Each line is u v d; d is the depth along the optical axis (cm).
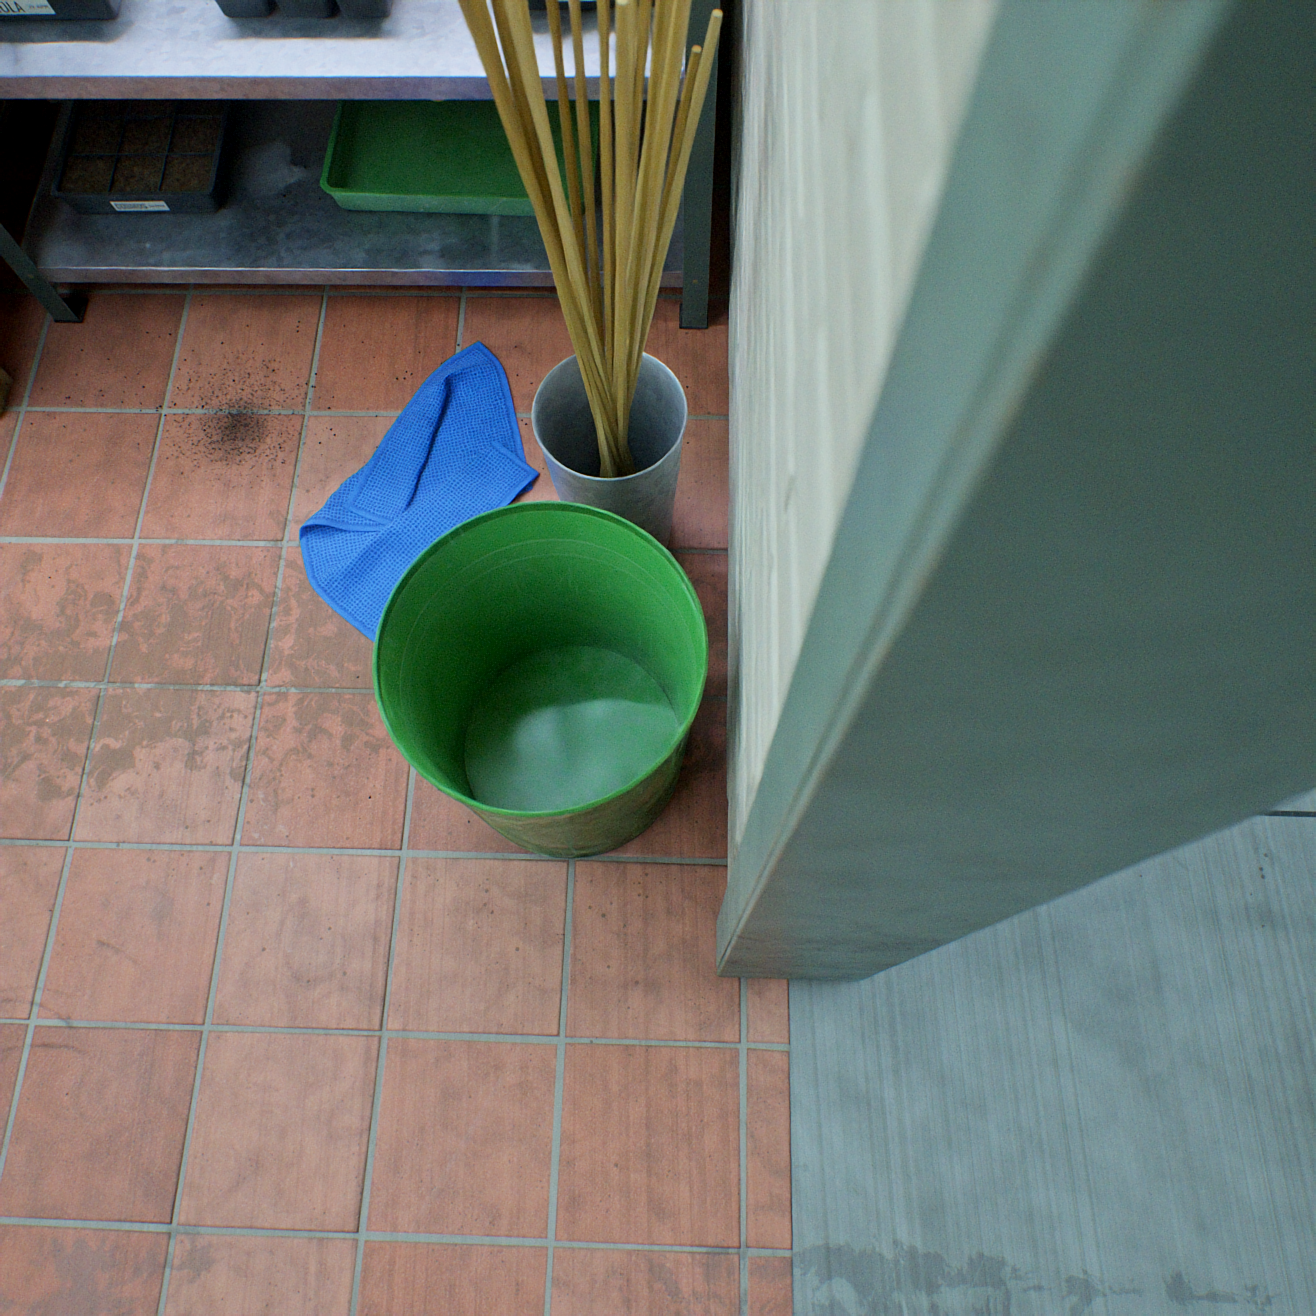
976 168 17.5
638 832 132.2
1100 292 13.6
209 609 146.9
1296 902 129.6
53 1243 120.4
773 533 72.1
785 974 121.9
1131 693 27.9
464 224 153.6
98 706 142.6
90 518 152.3
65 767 139.6
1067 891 59.0
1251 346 14.5
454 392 157.5
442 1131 123.4
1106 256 13.0
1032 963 127.9
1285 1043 124.1
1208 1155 120.3
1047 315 14.3
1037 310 14.6
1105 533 19.7
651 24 122.7
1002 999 126.6
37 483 154.5
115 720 141.7
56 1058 127.2
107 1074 126.4
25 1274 119.4
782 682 63.2
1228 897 130.0
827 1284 116.9
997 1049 124.7
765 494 78.0
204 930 132.0
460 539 111.7
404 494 150.6
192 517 151.9
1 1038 128.2
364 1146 123.0
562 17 123.4
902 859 51.5
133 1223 121.0
